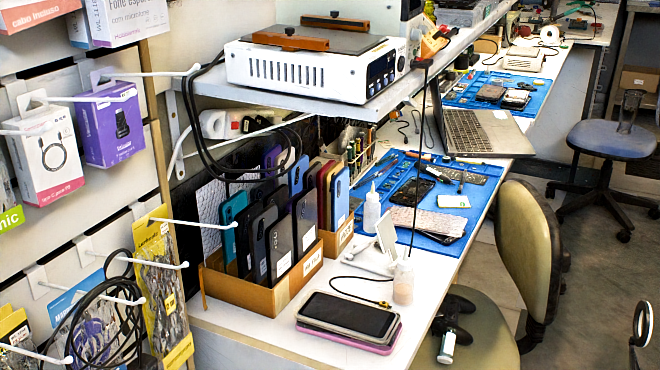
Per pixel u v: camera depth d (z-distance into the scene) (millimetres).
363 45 777
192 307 1057
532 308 1313
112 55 704
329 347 965
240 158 1144
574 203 2923
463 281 2531
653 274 2574
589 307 2373
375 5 854
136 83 749
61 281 702
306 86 775
